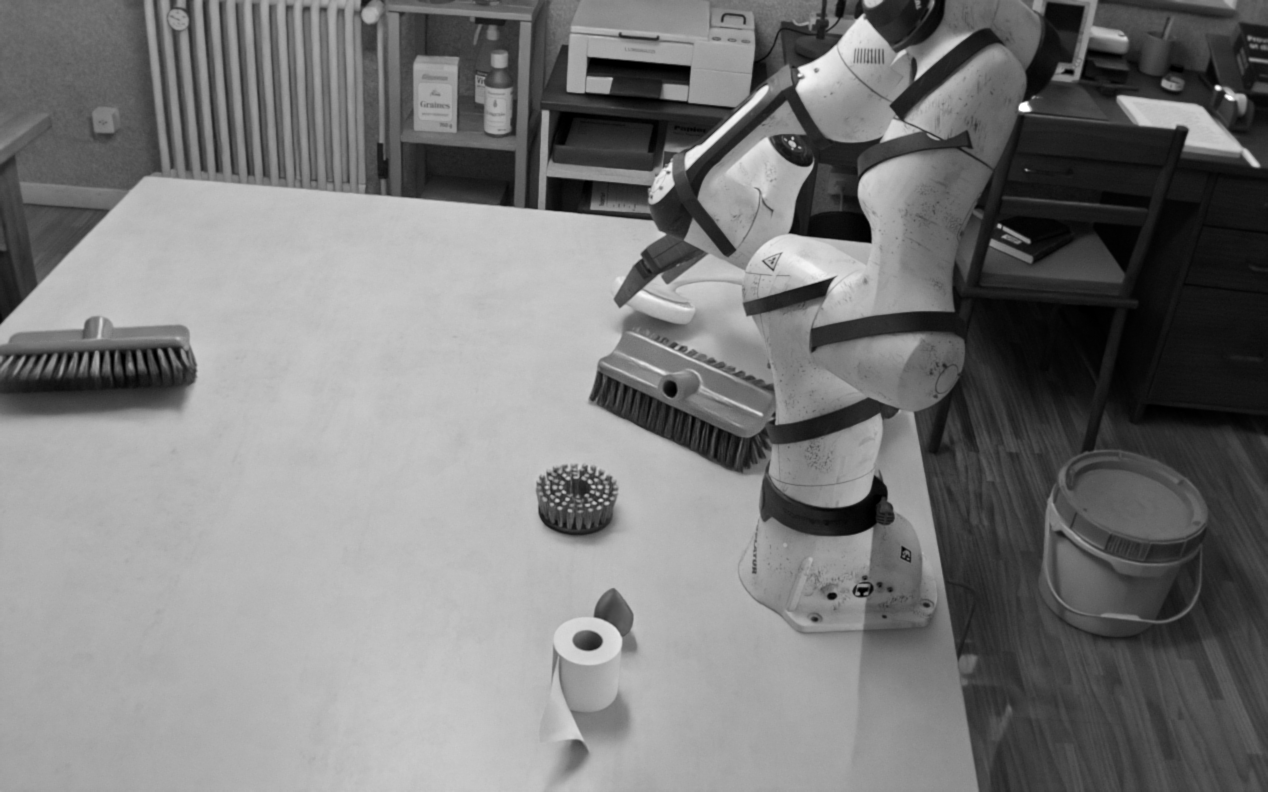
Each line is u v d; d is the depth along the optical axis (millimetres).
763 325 1296
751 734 1243
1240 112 2929
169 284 1899
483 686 1270
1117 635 2505
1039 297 2796
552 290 1966
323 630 1317
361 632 1319
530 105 3451
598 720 1244
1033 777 2189
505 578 1409
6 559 1361
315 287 1922
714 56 3020
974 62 1172
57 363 1592
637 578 1426
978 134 1177
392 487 1529
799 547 1351
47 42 3503
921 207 1189
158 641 1281
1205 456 3087
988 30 1190
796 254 1270
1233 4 3256
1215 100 3025
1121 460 2583
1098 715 2325
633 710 1259
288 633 1308
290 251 2013
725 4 3353
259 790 1135
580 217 2190
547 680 1284
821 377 1303
